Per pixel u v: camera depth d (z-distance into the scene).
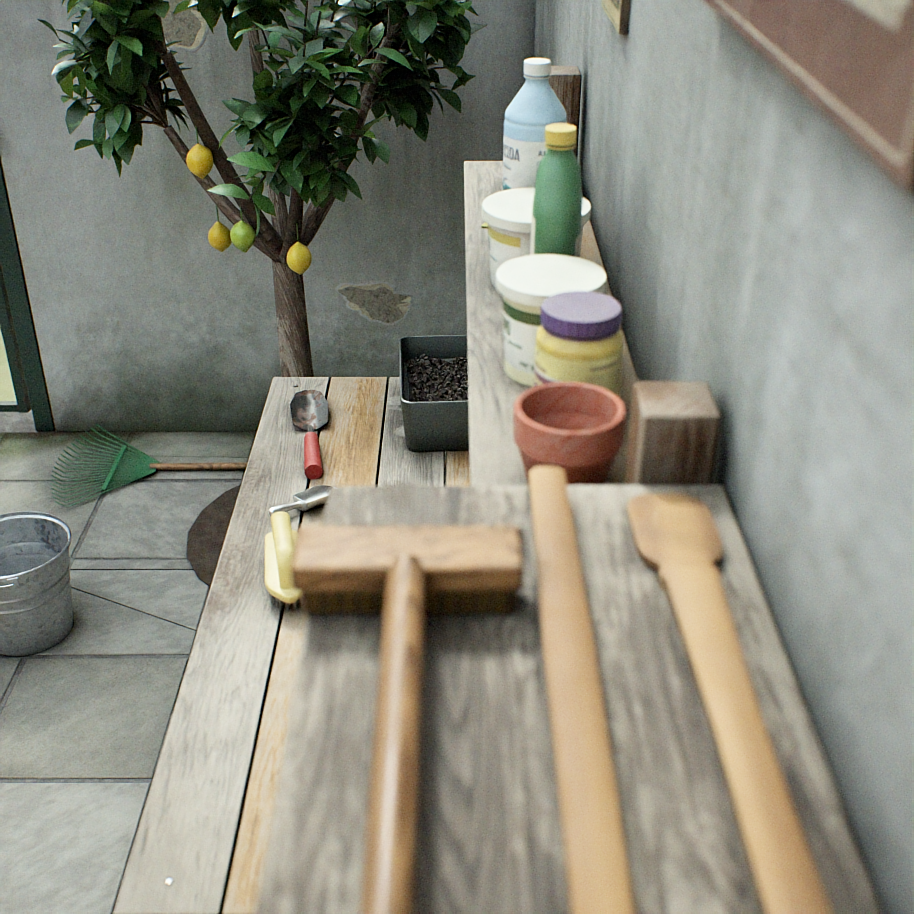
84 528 3.280
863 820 0.608
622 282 1.485
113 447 3.667
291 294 2.817
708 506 0.885
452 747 0.668
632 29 1.399
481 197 1.827
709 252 0.976
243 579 1.655
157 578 3.075
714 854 0.602
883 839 0.580
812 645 0.695
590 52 1.834
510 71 3.185
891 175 0.536
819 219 0.681
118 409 3.714
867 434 0.602
